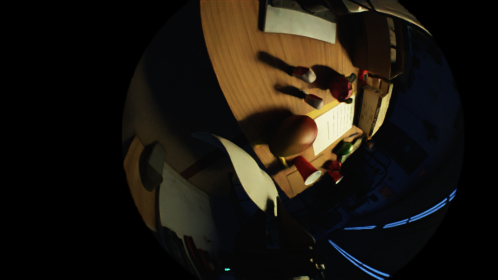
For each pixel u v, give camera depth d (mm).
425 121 1094
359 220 4961
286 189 631
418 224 488
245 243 53
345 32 248
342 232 5190
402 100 1536
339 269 1103
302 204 4180
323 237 5814
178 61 404
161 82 372
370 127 531
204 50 514
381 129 2690
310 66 284
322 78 329
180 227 389
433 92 667
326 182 3909
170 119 609
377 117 459
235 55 177
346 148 606
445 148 590
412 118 1446
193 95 678
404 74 820
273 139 289
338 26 224
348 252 1812
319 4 108
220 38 133
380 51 208
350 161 3804
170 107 562
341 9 85
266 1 105
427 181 1155
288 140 280
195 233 531
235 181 1519
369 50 236
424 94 923
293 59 249
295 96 321
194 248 317
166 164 698
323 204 3372
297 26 181
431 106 843
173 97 545
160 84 372
